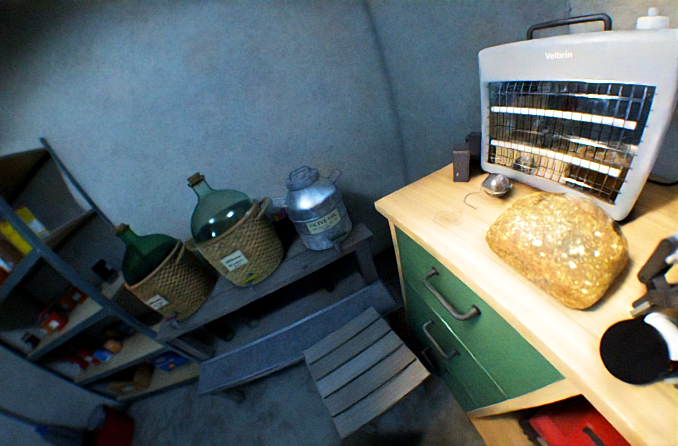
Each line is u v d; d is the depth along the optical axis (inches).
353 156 42.02
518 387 8.62
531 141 10.08
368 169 44.73
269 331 37.41
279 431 29.61
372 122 39.40
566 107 7.00
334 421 17.46
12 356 18.13
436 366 26.19
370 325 26.22
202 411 35.68
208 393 29.23
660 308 3.26
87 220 28.13
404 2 20.77
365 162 43.61
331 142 39.01
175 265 27.35
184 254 29.83
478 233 11.20
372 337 24.24
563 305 6.00
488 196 13.39
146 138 27.03
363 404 18.10
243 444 28.47
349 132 39.07
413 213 15.21
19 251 17.27
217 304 30.07
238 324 41.42
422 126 34.51
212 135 31.16
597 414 9.65
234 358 34.03
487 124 12.75
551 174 9.47
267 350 33.63
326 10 25.90
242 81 28.44
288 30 26.24
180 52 22.67
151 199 32.12
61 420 21.35
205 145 31.54
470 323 12.25
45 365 24.83
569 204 5.97
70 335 22.84
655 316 2.71
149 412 36.97
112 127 23.73
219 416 34.13
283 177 39.49
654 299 2.59
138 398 41.19
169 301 26.57
